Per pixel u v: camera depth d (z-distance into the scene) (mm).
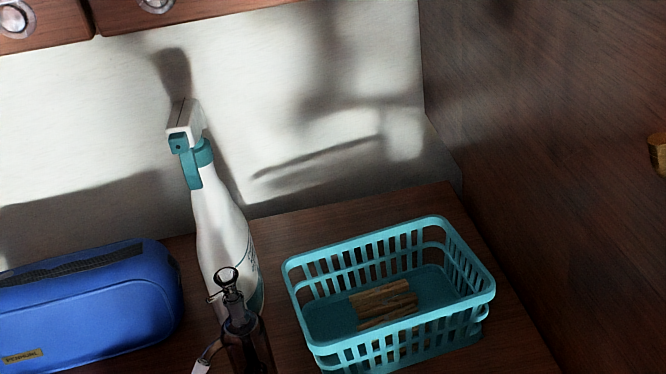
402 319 588
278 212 953
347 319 700
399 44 897
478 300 602
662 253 401
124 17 377
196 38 805
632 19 381
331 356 661
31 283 650
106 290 646
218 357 687
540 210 584
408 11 877
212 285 667
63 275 656
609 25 408
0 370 662
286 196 947
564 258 553
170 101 826
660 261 405
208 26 804
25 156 800
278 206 949
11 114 771
